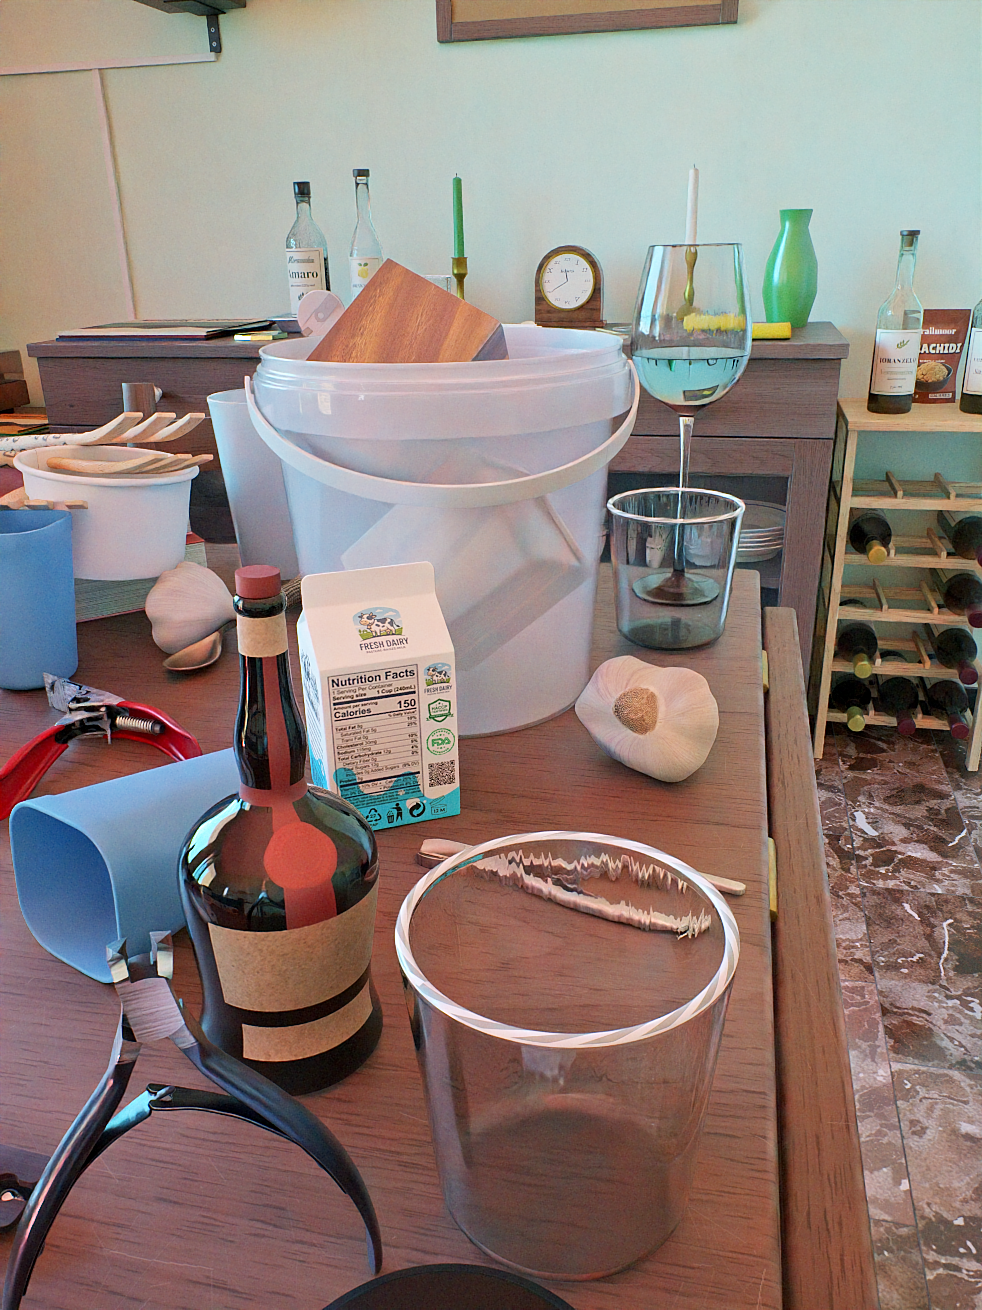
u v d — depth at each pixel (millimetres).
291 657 673
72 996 375
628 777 515
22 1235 227
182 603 660
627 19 1906
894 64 1860
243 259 2258
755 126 1945
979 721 2004
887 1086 1304
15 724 589
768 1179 296
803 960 430
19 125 2259
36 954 398
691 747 491
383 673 447
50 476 634
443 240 2148
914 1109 1270
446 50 2015
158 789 397
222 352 1901
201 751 518
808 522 1789
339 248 2202
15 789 505
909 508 1947
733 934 256
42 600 608
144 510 659
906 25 1834
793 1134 348
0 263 2388
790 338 1740
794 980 419
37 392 2491
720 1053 342
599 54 1958
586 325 2030
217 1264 276
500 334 550
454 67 2023
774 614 812
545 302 2034
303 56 2077
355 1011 334
